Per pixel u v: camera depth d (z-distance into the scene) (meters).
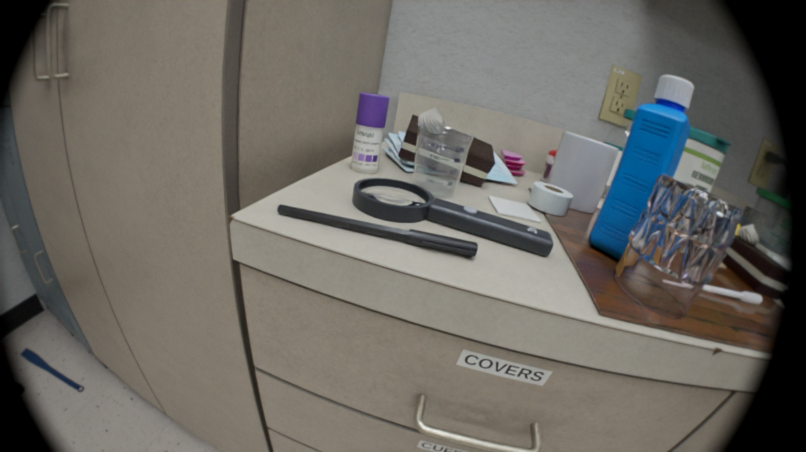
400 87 0.601
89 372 0.752
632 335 0.152
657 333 0.150
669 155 0.184
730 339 0.141
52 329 0.823
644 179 0.204
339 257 0.187
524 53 0.509
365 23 0.446
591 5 0.433
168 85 0.234
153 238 0.328
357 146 0.337
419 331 0.199
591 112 0.513
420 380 0.219
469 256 0.208
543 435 0.212
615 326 0.154
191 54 0.216
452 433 0.196
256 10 0.220
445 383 0.213
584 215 0.348
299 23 0.285
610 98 0.486
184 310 0.368
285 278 0.208
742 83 0.371
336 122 0.458
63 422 0.561
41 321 0.827
